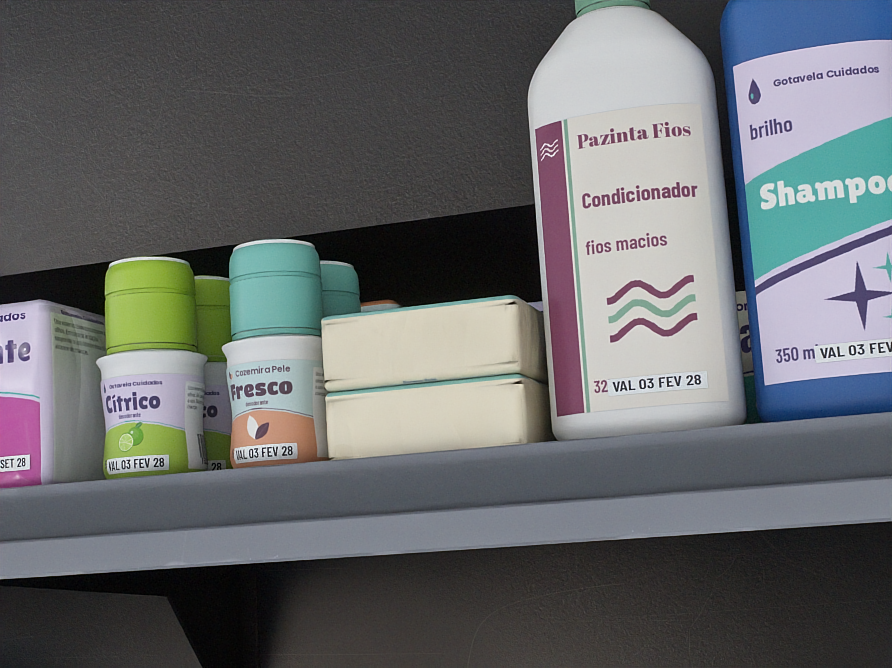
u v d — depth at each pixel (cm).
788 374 53.4
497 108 70.5
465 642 98.0
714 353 54.4
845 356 52.5
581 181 56.3
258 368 59.1
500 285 89.9
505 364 55.9
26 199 77.9
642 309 54.8
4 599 109.0
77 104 77.8
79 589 82.5
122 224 75.9
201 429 62.6
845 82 53.9
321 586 101.6
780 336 53.7
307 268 60.7
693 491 52.0
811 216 53.6
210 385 65.7
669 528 52.0
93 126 77.3
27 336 62.7
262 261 60.1
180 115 75.8
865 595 90.8
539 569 97.2
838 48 54.2
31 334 62.6
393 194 71.6
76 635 106.8
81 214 76.8
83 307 88.3
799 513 50.7
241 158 74.4
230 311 61.4
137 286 61.7
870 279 52.7
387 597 100.1
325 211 72.5
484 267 83.9
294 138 73.6
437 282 87.6
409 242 76.0
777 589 92.4
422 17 72.4
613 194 55.7
